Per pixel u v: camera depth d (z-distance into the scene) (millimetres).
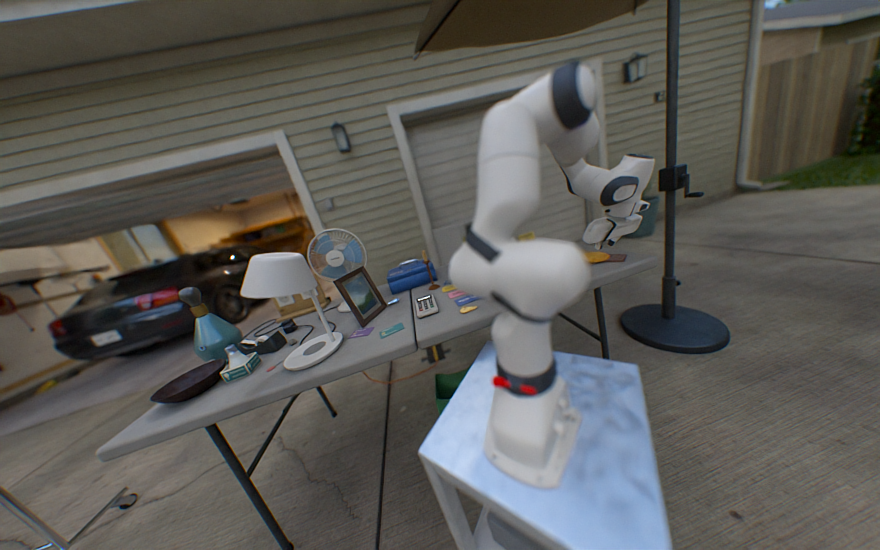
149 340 3319
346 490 1011
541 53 2530
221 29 1926
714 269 1842
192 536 1001
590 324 1615
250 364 763
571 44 2569
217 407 625
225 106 2131
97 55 1856
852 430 766
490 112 385
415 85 2385
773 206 2731
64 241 4254
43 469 1717
